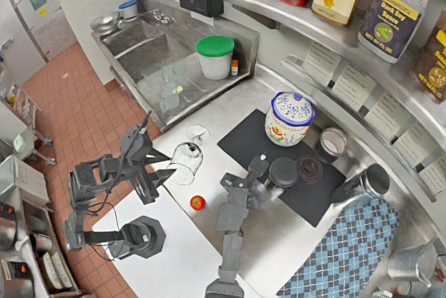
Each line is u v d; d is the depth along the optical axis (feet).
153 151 1.341
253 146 2.694
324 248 1.947
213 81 3.399
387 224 1.968
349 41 1.052
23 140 4.681
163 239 2.610
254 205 1.804
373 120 1.941
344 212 2.146
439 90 0.668
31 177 4.437
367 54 0.982
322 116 2.687
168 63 5.357
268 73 3.089
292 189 2.363
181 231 2.700
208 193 2.395
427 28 0.816
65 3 3.724
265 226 2.161
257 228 2.154
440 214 1.433
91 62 6.063
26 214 4.192
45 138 6.570
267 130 2.547
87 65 9.074
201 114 3.016
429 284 0.863
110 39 4.868
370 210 2.111
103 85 7.923
